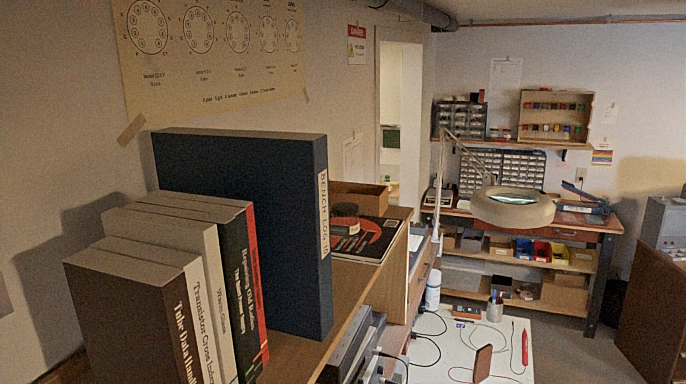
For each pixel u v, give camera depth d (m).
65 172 0.506
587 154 2.861
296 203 0.526
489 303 1.740
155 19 0.615
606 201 2.636
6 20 0.425
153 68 0.622
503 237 3.113
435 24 1.960
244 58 0.840
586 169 2.886
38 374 0.490
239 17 0.810
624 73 2.635
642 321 2.412
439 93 3.135
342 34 1.325
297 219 0.532
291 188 0.522
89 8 0.514
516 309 3.124
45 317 0.495
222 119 0.795
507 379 1.436
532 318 3.008
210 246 0.414
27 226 0.467
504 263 3.323
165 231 0.422
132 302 0.375
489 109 3.030
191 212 0.452
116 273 0.375
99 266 0.388
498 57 2.904
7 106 0.435
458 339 1.656
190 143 0.563
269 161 0.523
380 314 1.154
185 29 0.677
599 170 2.860
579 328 2.869
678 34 2.463
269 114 0.955
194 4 0.690
